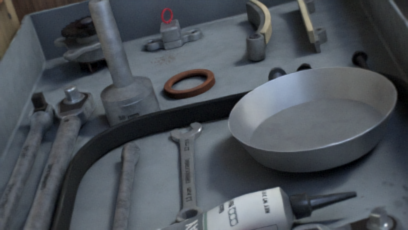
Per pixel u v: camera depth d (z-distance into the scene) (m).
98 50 0.970
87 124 0.854
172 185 0.694
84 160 0.751
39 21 1.041
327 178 0.643
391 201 0.594
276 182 0.657
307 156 0.616
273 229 0.575
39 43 1.055
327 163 0.625
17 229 0.693
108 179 0.733
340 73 0.728
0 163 0.819
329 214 0.599
